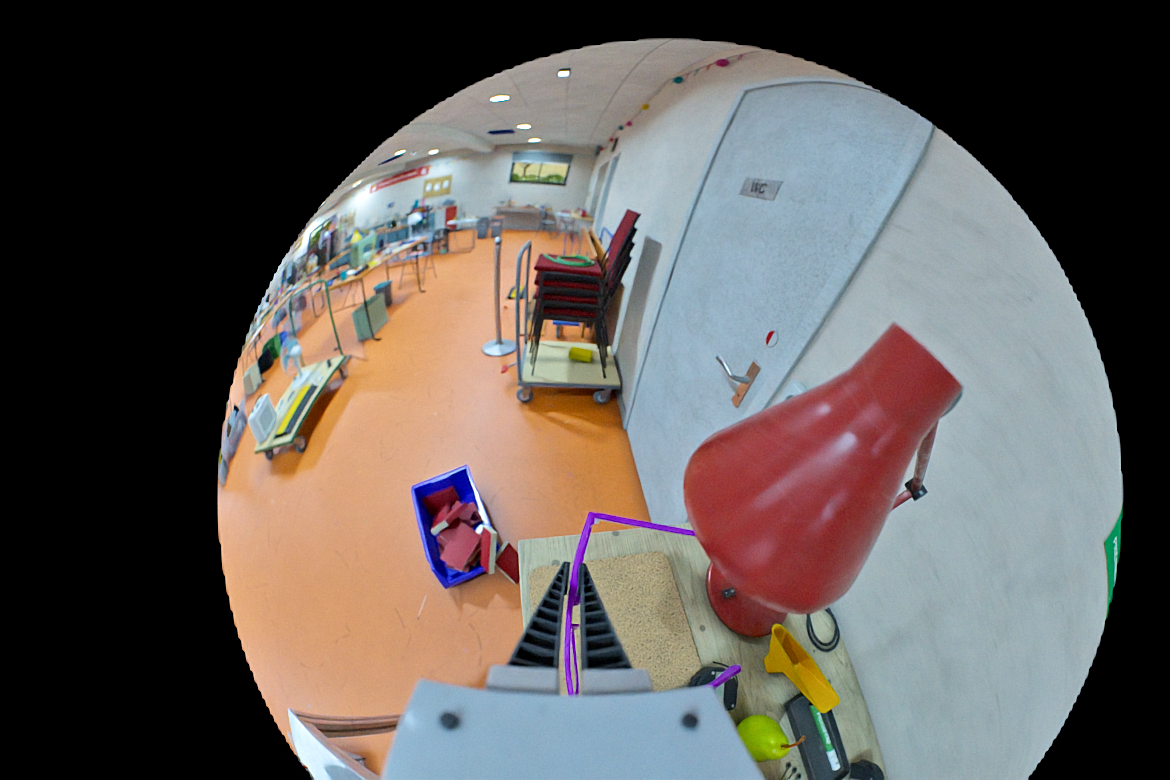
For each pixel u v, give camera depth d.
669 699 0.084
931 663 0.325
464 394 1.678
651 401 1.471
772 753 0.271
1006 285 0.152
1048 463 0.165
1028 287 0.113
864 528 0.112
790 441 0.117
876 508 0.108
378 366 1.541
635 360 1.687
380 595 0.872
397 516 1.093
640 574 0.458
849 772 0.320
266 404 0.547
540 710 0.067
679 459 1.205
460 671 0.870
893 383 0.085
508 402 1.765
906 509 0.393
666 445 1.323
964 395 0.279
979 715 0.210
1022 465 0.206
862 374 0.097
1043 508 0.176
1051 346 0.117
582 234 2.468
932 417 0.084
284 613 0.500
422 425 1.426
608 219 2.499
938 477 0.337
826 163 0.337
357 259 1.074
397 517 1.090
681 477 1.198
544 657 0.103
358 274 1.048
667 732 0.070
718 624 0.453
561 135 3.017
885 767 0.347
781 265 0.569
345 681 0.581
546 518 1.399
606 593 0.422
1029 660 0.158
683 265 1.025
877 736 0.390
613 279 1.359
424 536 0.942
